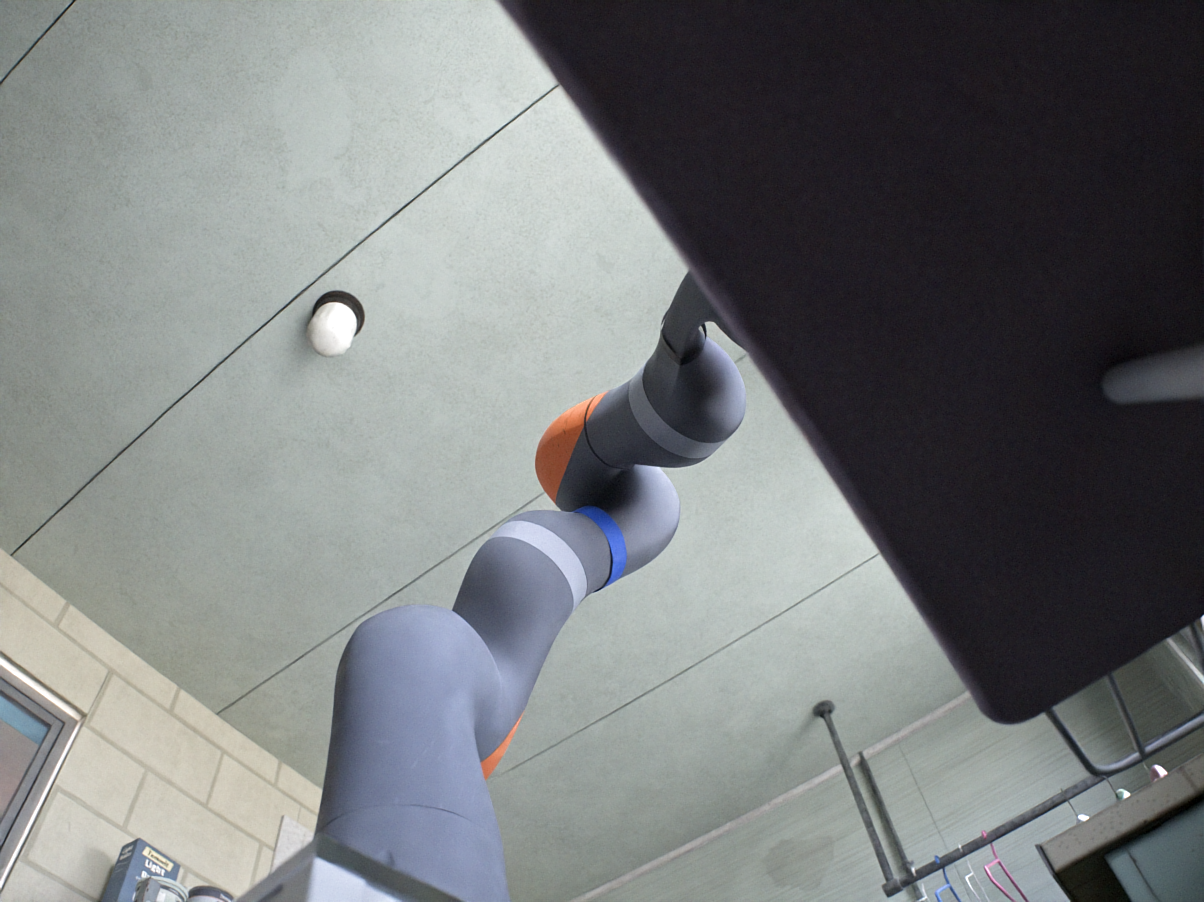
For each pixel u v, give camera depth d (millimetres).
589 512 1099
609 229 1854
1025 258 402
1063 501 476
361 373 1966
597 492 1143
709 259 391
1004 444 453
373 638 829
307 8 1583
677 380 967
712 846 2857
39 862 1718
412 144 1731
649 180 372
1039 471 464
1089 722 2337
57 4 1524
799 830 2697
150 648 2309
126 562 2164
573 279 1902
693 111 358
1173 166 384
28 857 1703
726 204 379
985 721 2560
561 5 333
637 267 1900
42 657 2038
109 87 1612
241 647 2329
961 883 2244
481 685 848
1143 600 523
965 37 350
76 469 2020
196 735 2333
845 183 378
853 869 2481
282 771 2536
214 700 2420
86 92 1611
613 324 1961
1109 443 460
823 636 2481
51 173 1679
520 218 1826
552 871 2933
